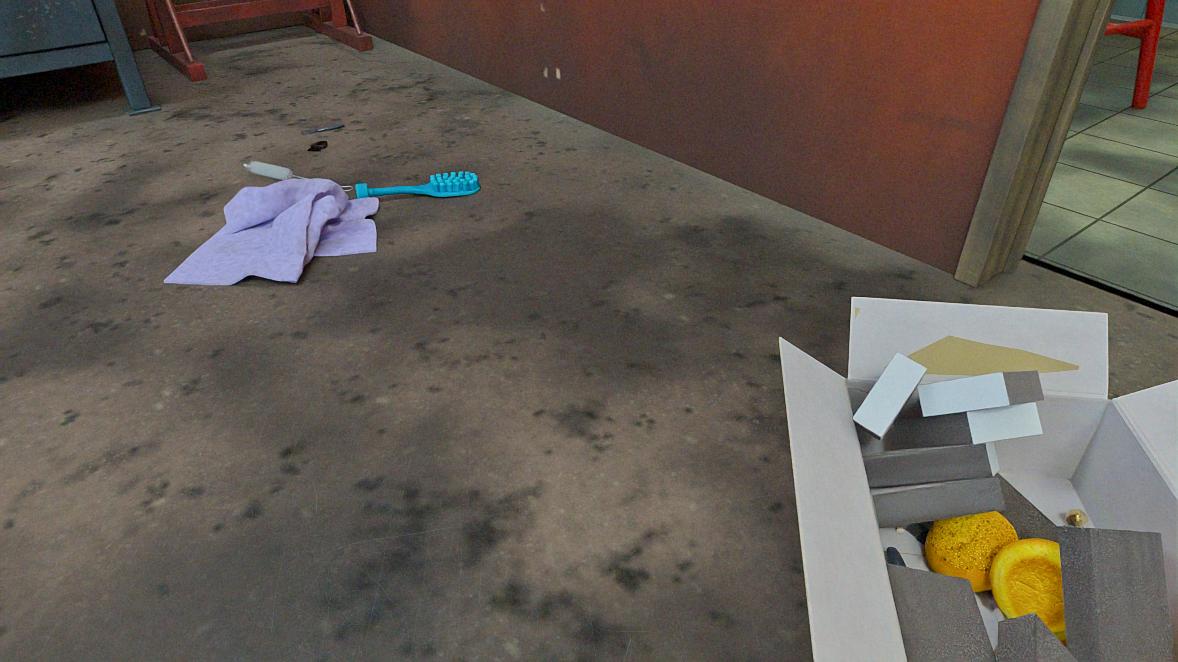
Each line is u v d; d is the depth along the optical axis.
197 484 0.753
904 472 0.627
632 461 0.772
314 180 1.245
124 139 1.587
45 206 1.311
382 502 0.730
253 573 0.663
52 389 0.884
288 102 1.784
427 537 0.694
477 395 0.864
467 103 1.760
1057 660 0.498
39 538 0.699
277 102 1.785
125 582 0.657
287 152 1.512
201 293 1.061
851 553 0.520
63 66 1.607
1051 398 0.689
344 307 1.025
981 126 0.968
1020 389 0.606
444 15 1.943
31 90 1.893
